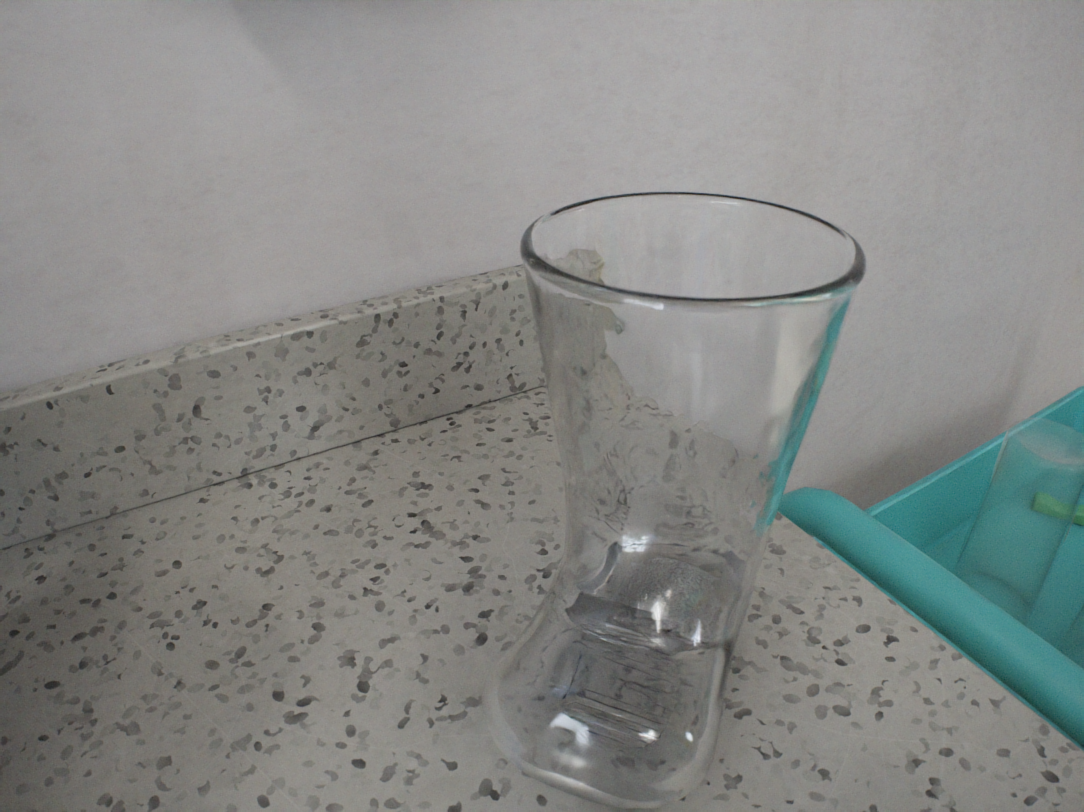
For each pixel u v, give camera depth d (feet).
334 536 0.879
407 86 0.922
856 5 1.221
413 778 0.600
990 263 1.839
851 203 1.445
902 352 1.790
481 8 0.920
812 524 1.175
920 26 1.324
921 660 0.681
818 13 1.188
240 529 0.892
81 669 0.694
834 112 1.310
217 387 0.913
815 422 1.723
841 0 1.200
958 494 1.701
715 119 1.185
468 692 0.680
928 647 0.695
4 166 0.728
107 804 0.563
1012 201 1.770
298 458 1.019
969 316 1.896
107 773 0.591
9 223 0.756
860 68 1.294
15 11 0.664
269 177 0.889
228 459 0.965
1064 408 1.880
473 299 1.044
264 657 0.717
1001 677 0.896
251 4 0.786
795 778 0.584
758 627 0.736
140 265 0.856
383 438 1.064
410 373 1.047
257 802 0.576
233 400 0.932
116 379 0.843
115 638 0.733
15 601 0.775
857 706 0.642
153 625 0.751
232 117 0.835
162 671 0.697
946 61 1.406
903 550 1.054
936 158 1.525
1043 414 1.813
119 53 0.739
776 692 0.664
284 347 0.936
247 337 0.916
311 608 0.777
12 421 0.796
